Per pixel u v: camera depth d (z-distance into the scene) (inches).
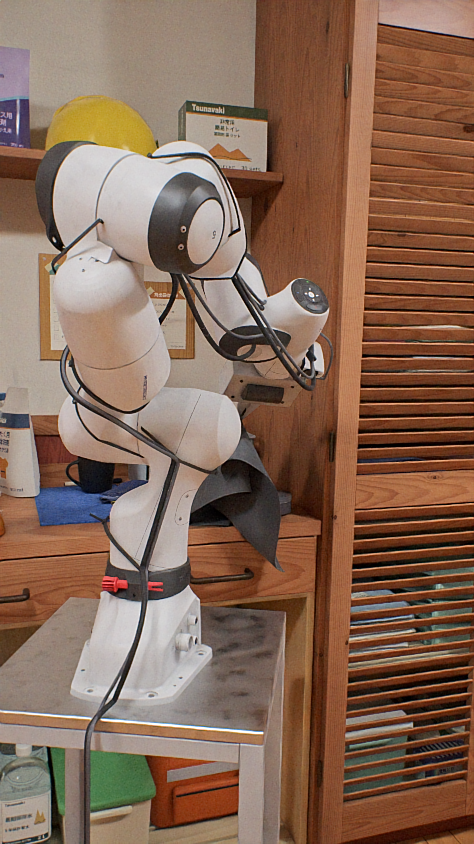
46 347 73.26
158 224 29.36
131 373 33.99
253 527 58.37
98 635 38.46
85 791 34.91
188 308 77.29
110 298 30.88
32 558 55.02
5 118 62.02
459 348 63.32
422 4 57.66
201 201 29.57
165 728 35.17
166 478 38.42
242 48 75.62
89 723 35.00
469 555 75.99
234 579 58.62
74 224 31.33
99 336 31.86
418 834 71.85
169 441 38.60
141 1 71.92
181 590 40.65
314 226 62.51
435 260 61.65
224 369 52.79
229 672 40.46
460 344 63.04
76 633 45.04
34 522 59.70
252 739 34.70
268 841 50.39
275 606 71.13
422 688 66.75
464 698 69.02
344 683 64.02
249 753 34.82
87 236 31.33
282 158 68.97
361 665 67.26
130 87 72.66
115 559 40.52
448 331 62.58
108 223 30.38
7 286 71.56
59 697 37.46
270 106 71.58
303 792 66.31
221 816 71.52
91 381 34.77
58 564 55.54
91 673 38.01
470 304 63.09
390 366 61.70
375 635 68.48
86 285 30.70
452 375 63.27
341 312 59.12
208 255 31.19
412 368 62.55
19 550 54.51
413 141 59.26
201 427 38.40
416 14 57.62
